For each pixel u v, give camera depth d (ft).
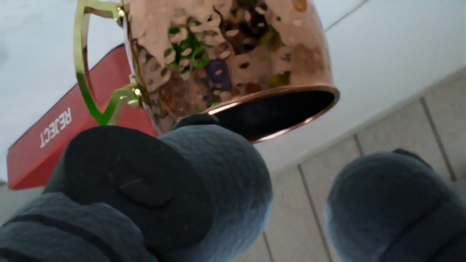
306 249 2.325
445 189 0.469
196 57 1.287
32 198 2.659
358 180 0.475
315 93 1.469
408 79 1.918
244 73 1.271
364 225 0.464
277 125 1.515
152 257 0.411
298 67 1.293
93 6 1.470
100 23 1.724
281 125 1.512
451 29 1.819
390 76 1.959
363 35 2.019
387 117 2.064
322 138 2.150
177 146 0.485
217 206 0.467
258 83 1.269
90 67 1.935
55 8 1.605
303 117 1.488
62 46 1.781
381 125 2.081
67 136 2.014
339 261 2.226
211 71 1.278
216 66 1.277
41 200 0.418
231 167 0.486
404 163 0.476
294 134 2.234
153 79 1.335
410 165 0.475
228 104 1.262
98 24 1.726
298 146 2.224
